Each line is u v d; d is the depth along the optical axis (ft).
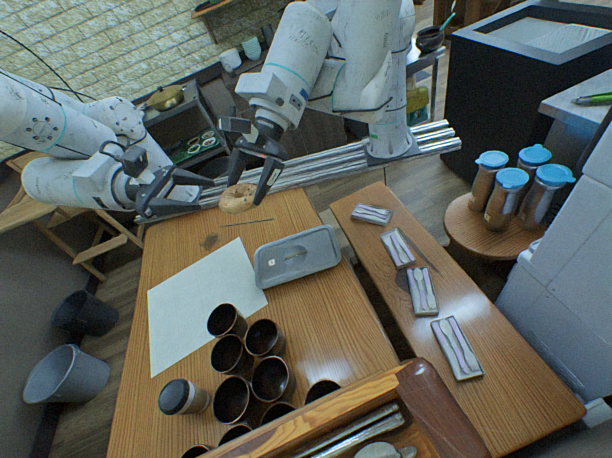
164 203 1.586
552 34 4.083
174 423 1.985
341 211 4.270
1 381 4.387
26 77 5.287
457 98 4.840
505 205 2.896
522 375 2.380
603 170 1.566
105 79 5.705
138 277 6.706
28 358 4.872
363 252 3.666
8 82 1.302
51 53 5.182
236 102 5.633
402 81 2.495
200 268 2.922
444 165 6.164
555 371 2.810
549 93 3.277
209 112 6.799
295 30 1.460
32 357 4.937
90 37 5.220
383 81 1.595
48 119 1.453
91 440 4.469
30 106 1.372
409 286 3.182
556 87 3.241
